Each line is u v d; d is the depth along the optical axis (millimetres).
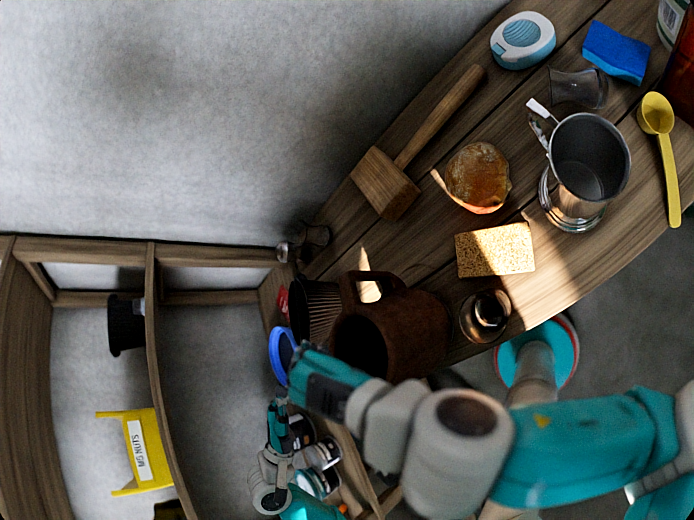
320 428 553
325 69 303
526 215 256
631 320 458
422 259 379
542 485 58
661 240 362
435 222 363
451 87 329
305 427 559
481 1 227
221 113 297
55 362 282
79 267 358
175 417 471
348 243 511
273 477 218
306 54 271
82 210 270
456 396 111
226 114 303
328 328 421
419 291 312
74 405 276
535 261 246
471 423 87
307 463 605
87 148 204
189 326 647
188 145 313
